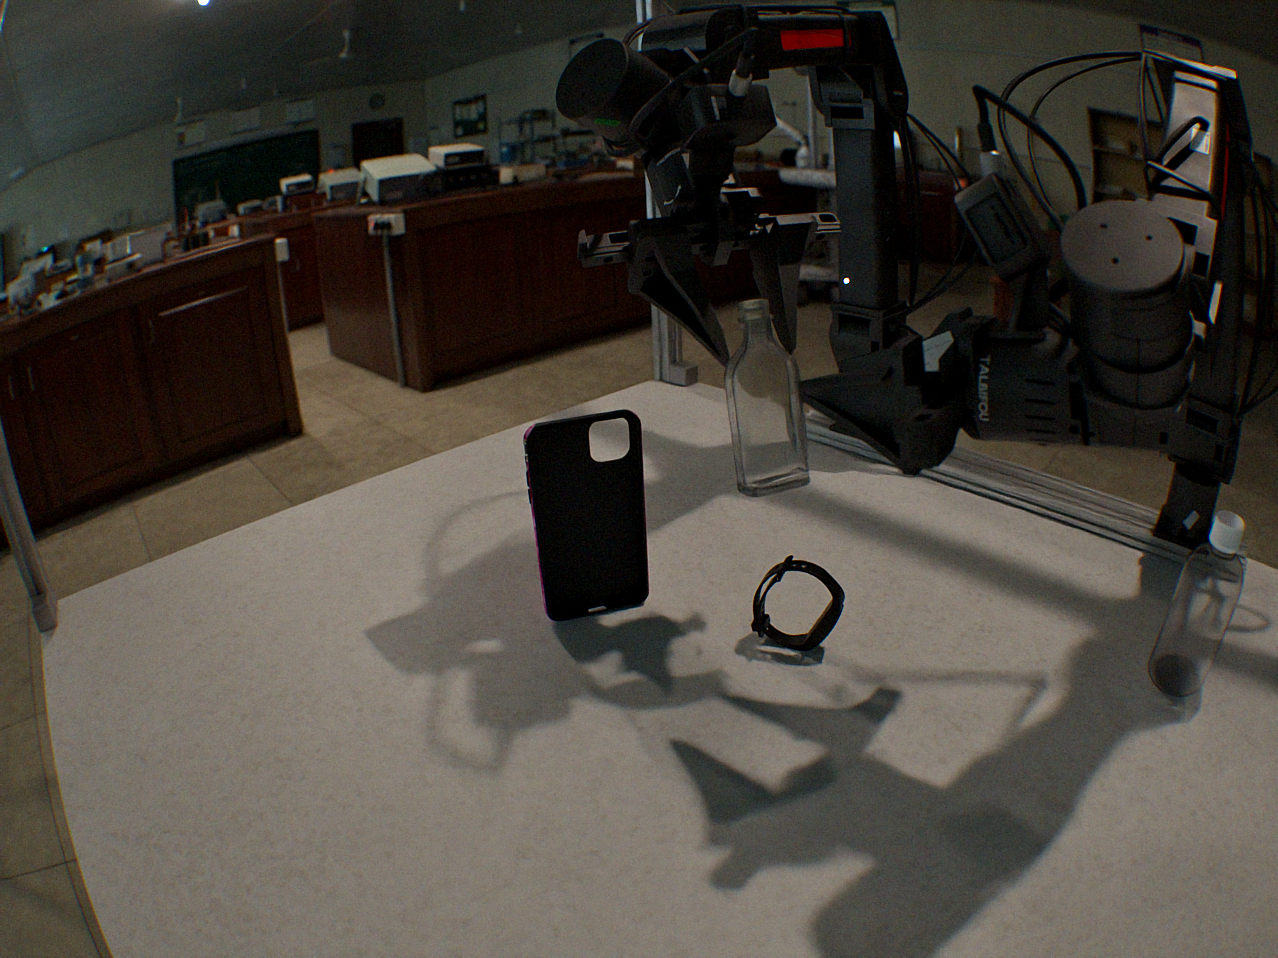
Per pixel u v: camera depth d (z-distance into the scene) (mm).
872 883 309
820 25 534
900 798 364
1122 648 444
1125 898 240
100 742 379
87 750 367
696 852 346
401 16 6945
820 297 5006
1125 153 4941
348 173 5560
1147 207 231
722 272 4739
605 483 532
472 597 585
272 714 443
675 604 567
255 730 425
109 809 320
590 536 543
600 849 351
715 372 3510
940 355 382
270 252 2723
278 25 5835
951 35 6111
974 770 372
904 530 646
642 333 4231
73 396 2193
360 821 362
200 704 442
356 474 2625
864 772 388
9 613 1632
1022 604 520
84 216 9090
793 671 483
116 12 3234
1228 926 166
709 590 582
